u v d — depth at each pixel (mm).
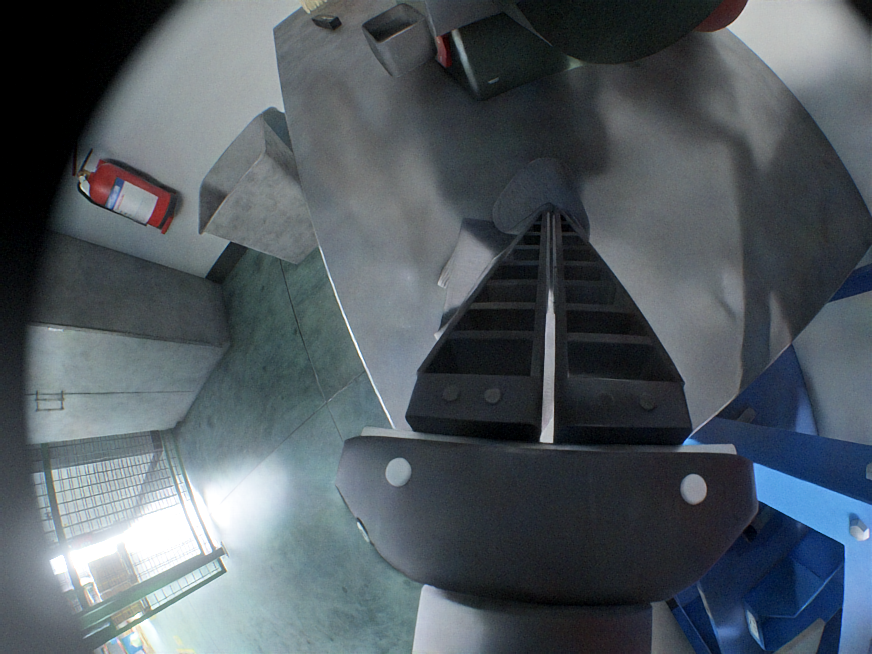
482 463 55
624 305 86
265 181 592
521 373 89
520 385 67
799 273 159
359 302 183
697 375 167
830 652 280
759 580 389
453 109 179
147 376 659
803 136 153
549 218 138
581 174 172
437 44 138
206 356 938
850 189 148
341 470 59
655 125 168
